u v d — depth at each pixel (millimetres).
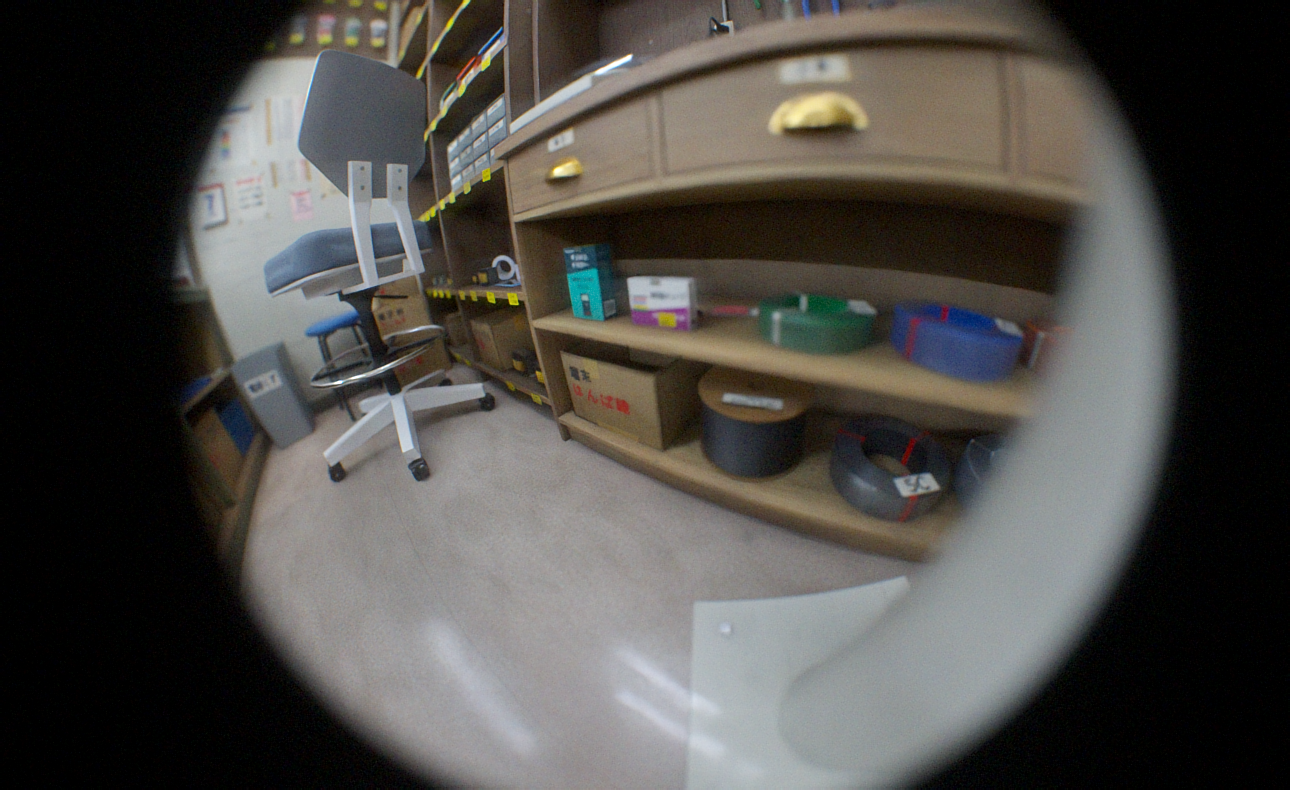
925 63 169
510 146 484
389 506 535
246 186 472
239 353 562
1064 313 325
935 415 555
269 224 611
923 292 498
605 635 345
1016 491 60
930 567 107
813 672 196
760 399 539
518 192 547
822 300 511
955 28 126
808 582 402
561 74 574
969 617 57
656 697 256
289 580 258
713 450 583
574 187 463
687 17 499
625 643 334
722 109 299
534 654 303
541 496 628
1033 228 324
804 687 188
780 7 401
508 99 524
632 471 707
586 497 629
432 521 521
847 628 305
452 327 1335
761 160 304
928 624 77
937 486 369
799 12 390
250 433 560
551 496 629
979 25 111
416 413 959
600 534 536
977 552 69
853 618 317
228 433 409
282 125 522
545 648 315
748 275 701
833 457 523
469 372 1306
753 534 515
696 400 756
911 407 585
